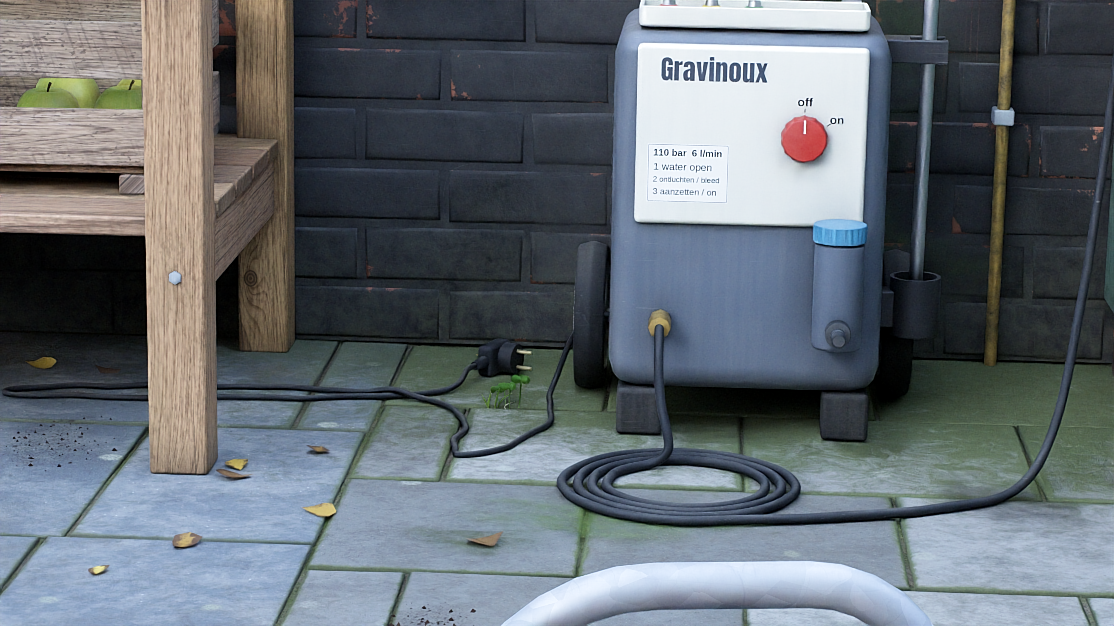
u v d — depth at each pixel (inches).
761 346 113.92
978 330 129.04
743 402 120.92
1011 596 95.80
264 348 128.37
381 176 129.15
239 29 125.02
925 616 49.49
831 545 101.10
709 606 48.89
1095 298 128.41
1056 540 102.06
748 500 105.33
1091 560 99.77
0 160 111.76
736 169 111.99
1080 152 126.85
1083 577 97.82
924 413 119.95
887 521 104.16
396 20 127.42
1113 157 125.66
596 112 127.94
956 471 110.99
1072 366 110.28
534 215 129.13
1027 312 128.70
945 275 128.54
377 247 129.95
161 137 105.46
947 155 127.28
